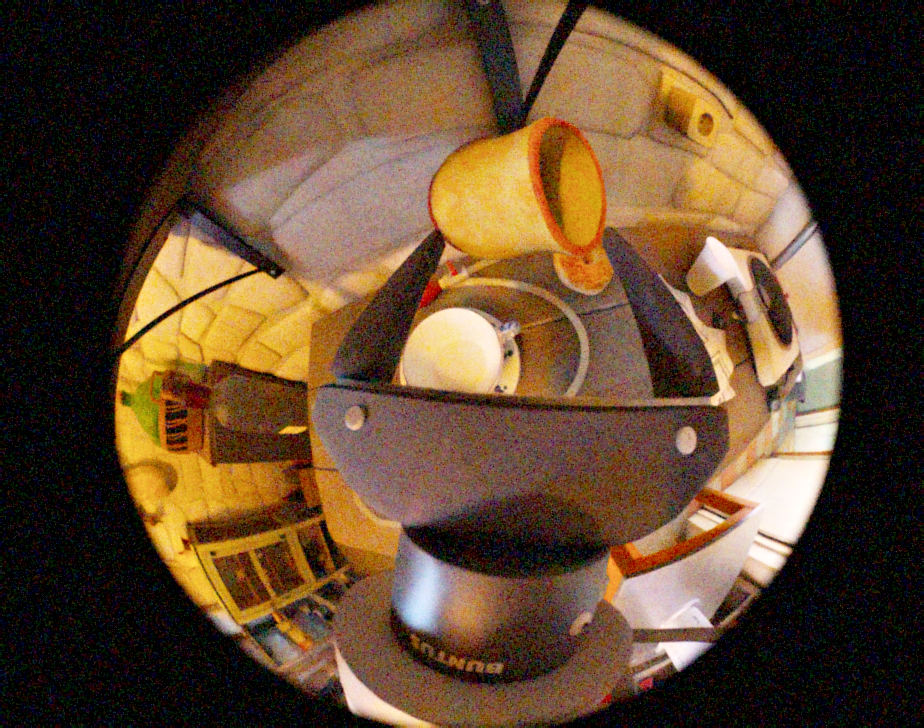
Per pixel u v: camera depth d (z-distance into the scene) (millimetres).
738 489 415
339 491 260
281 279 233
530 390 240
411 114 99
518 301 270
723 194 116
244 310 249
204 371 345
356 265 286
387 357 71
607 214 257
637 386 210
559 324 251
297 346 440
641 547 658
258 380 488
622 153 139
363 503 247
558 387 234
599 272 221
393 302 75
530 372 245
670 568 112
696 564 90
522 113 87
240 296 210
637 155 134
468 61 51
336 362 63
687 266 219
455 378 248
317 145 93
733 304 178
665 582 103
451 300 292
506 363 240
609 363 225
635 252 68
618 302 239
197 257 90
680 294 205
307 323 368
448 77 67
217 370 320
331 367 63
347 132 98
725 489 535
